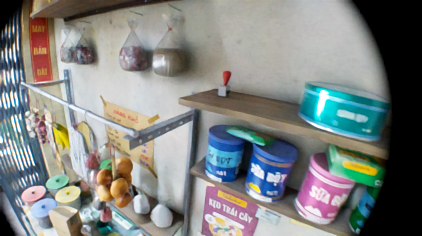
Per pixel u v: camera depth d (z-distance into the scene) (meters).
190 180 0.826
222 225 0.816
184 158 0.840
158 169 0.973
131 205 0.989
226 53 0.599
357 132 0.287
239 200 0.726
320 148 0.510
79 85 1.239
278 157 0.465
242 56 0.572
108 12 0.873
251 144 0.635
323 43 0.438
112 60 0.951
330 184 0.404
